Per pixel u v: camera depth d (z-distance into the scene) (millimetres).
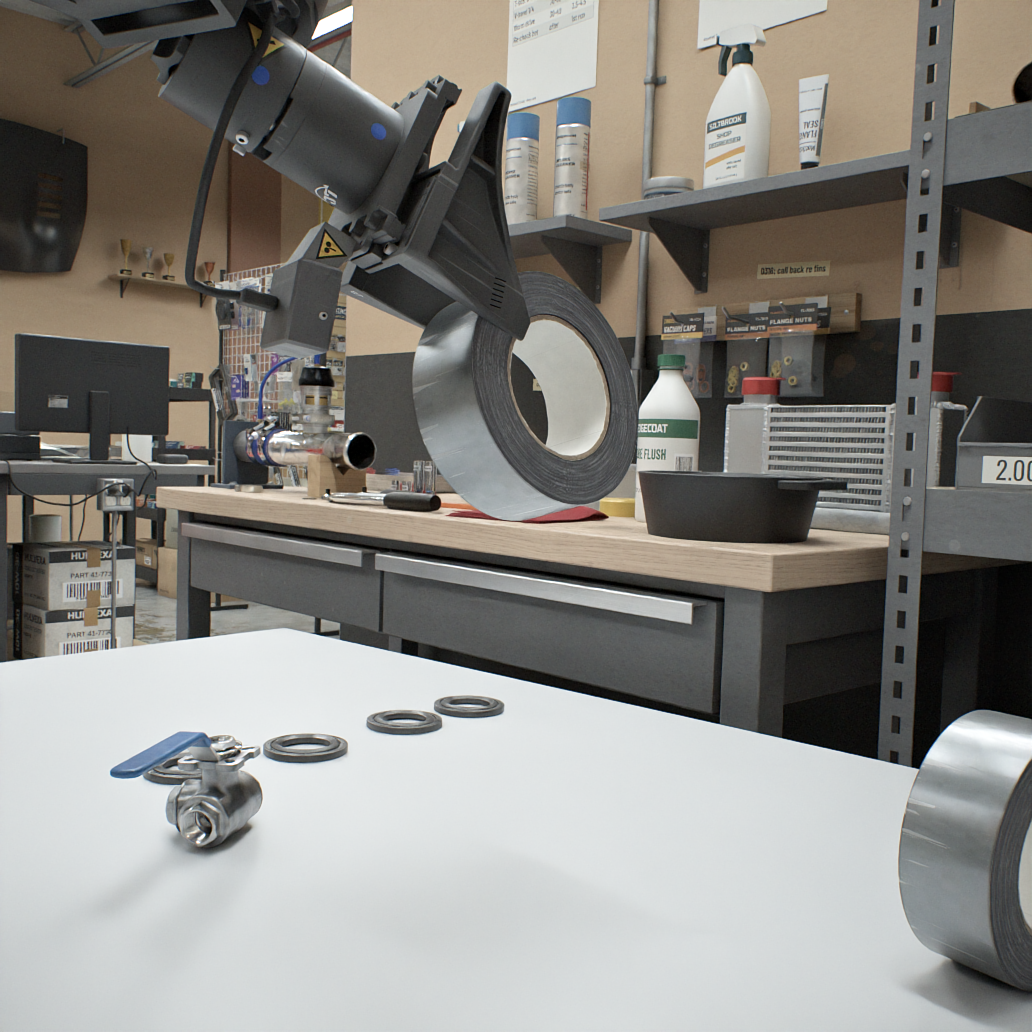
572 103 2056
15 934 587
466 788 855
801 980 562
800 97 1723
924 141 1160
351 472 1997
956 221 1638
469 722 1059
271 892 649
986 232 1610
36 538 4585
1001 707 1606
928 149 1157
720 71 1835
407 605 1630
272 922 609
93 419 3646
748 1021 520
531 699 1163
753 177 1769
